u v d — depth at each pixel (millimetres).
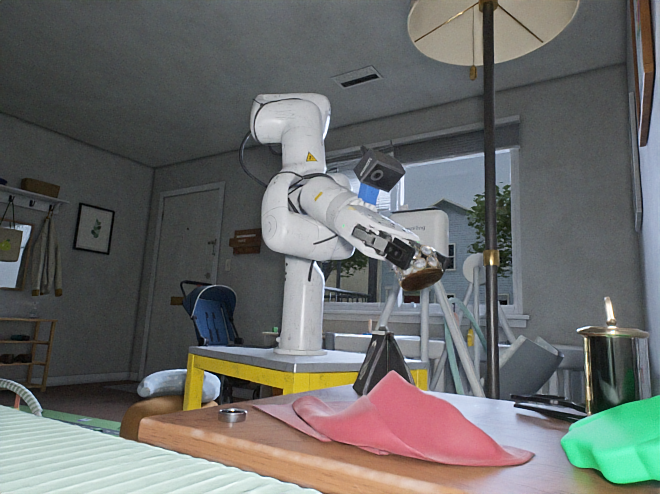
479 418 496
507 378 1237
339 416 365
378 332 657
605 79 3003
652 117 1239
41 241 4207
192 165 5092
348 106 3699
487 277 883
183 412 451
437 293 1208
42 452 245
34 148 4349
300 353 1004
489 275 880
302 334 1026
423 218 1231
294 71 3229
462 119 3482
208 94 3617
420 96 3489
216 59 3130
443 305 1192
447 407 357
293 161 854
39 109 4042
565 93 3119
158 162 5248
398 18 2632
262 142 927
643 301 2616
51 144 4480
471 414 517
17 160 4221
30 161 4313
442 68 3107
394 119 3802
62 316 4477
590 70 3059
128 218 5130
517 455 342
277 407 489
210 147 4716
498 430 439
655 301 1594
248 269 4378
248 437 365
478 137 3346
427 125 3630
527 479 294
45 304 4353
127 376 5005
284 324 1049
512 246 3066
